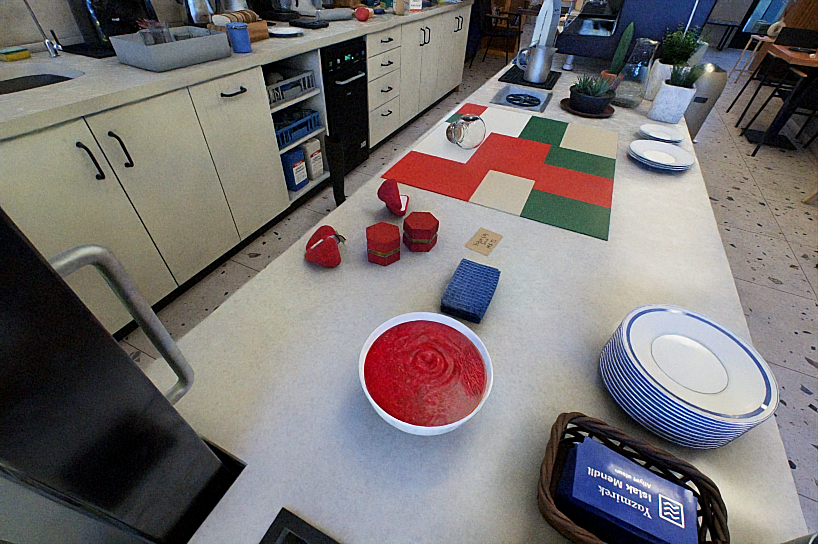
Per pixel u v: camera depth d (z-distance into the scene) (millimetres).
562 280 568
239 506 324
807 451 1283
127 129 1210
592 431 351
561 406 410
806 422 1365
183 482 290
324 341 462
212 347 447
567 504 319
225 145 1580
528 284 557
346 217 669
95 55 1393
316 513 323
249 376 420
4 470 528
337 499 332
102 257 223
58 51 1453
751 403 345
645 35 1358
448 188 761
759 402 345
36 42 1430
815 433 1334
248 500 328
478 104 1184
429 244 593
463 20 3615
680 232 683
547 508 293
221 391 405
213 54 1434
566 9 4430
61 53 1432
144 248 1400
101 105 1104
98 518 278
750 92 4889
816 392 1464
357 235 630
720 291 565
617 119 1139
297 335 467
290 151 2084
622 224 694
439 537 314
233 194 1709
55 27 1465
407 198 680
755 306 1819
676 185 824
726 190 2735
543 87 1349
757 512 339
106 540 285
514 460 364
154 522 275
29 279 155
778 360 1576
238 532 310
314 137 2303
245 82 1567
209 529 311
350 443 370
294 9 2353
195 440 287
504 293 540
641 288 562
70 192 1123
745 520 333
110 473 225
